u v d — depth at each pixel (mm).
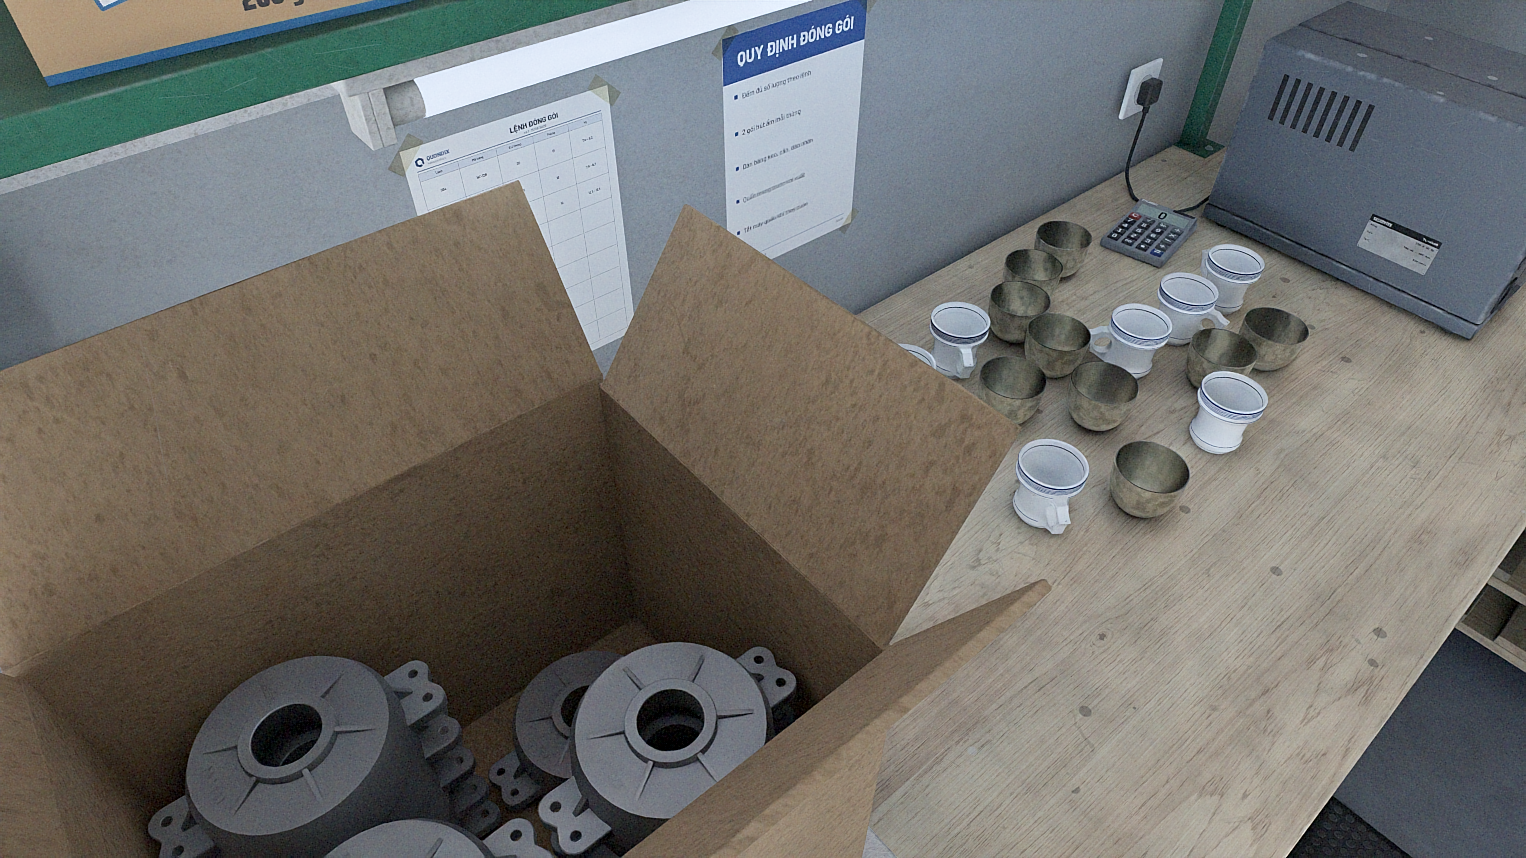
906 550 497
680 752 529
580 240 962
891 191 1268
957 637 377
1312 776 840
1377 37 1342
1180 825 807
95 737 540
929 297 1377
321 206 764
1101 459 1135
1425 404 1213
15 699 467
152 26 420
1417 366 1270
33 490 482
